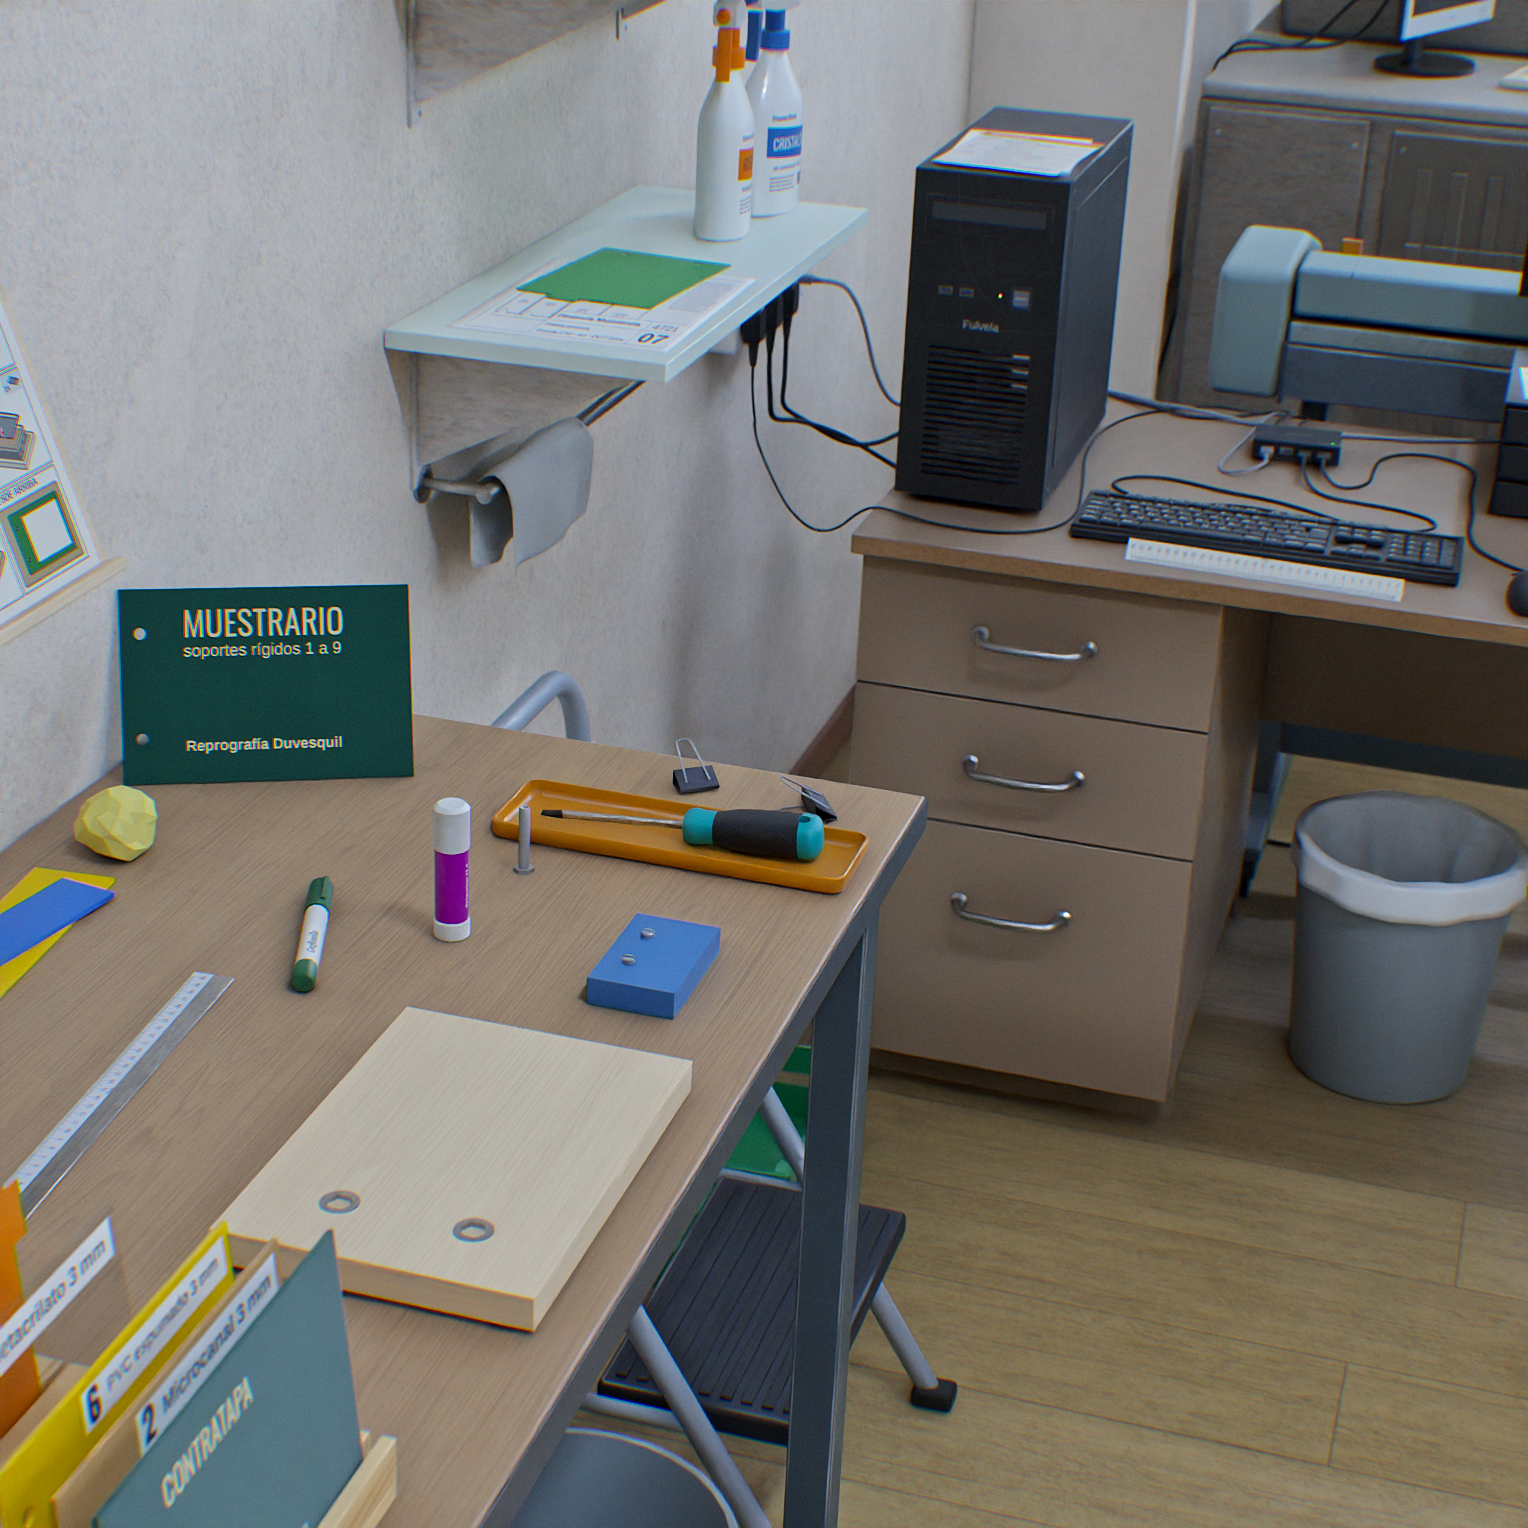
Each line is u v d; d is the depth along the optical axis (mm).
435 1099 1640
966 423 3255
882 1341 3001
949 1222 3222
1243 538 3172
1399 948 3407
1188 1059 3601
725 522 3668
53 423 1790
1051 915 3325
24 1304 1229
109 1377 1193
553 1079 1668
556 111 2824
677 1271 2685
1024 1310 3066
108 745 2110
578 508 2818
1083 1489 2784
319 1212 1524
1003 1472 2804
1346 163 4650
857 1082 2177
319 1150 1583
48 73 1879
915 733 3287
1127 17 4584
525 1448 1383
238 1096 1680
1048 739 3240
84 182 1947
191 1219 1555
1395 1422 2908
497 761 2159
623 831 2044
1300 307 3723
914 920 3382
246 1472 1202
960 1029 3421
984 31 4661
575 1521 2350
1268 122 4662
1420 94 4651
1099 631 3171
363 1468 1307
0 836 1975
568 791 2092
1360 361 3719
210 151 2120
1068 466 3413
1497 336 3664
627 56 3007
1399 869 3629
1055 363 3203
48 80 1880
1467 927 3400
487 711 2902
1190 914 3306
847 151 3983
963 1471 2802
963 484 3284
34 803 2015
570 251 2792
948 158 3193
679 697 3586
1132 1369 2974
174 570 2170
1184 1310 3079
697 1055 1750
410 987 1816
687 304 2615
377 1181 1556
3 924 1857
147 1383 1226
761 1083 1745
